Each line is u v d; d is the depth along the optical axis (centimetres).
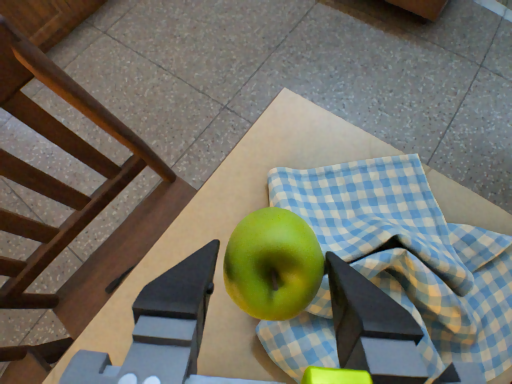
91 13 155.4
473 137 113.1
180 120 125.8
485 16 136.5
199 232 31.0
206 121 124.7
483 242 27.3
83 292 59.5
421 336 10.5
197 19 147.9
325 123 34.9
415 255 24.7
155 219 64.2
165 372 9.2
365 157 32.9
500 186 105.2
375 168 32.1
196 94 130.3
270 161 33.5
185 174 116.0
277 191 29.1
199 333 11.6
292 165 33.1
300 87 127.8
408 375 9.5
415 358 10.0
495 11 137.7
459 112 117.7
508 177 106.2
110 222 110.8
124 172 53.5
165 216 64.2
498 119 115.3
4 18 28.2
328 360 23.2
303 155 33.5
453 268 24.3
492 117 115.8
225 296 28.5
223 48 139.4
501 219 29.2
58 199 46.6
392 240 29.1
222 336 27.2
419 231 28.3
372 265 23.5
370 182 31.6
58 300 58.9
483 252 27.1
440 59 128.2
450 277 24.6
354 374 8.9
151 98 131.3
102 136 125.5
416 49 131.1
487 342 25.2
